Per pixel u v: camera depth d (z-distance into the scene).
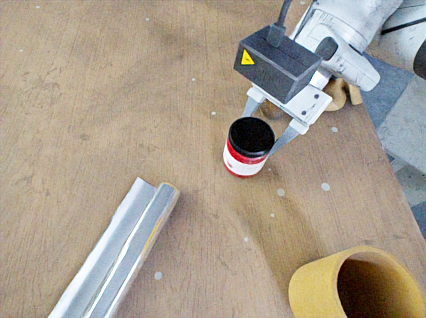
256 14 0.636
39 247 0.351
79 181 0.400
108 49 0.549
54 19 0.588
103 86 0.497
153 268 0.346
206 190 0.404
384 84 1.623
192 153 0.435
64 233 0.362
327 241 0.375
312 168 0.432
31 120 0.451
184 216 0.382
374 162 0.444
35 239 0.356
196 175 0.415
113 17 0.602
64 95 0.482
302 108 0.350
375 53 0.362
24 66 0.513
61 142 0.433
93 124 0.453
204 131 0.458
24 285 0.329
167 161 0.425
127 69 0.523
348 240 0.377
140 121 0.462
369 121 0.488
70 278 0.335
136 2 0.636
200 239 0.367
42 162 0.413
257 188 0.410
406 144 0.539
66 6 0.614
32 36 0.557
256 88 0.388
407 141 0.542
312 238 0.376
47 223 0.367
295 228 0.382
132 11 0.617
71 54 0.536
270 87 0.244
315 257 0.363
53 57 0.529
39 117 0.455
